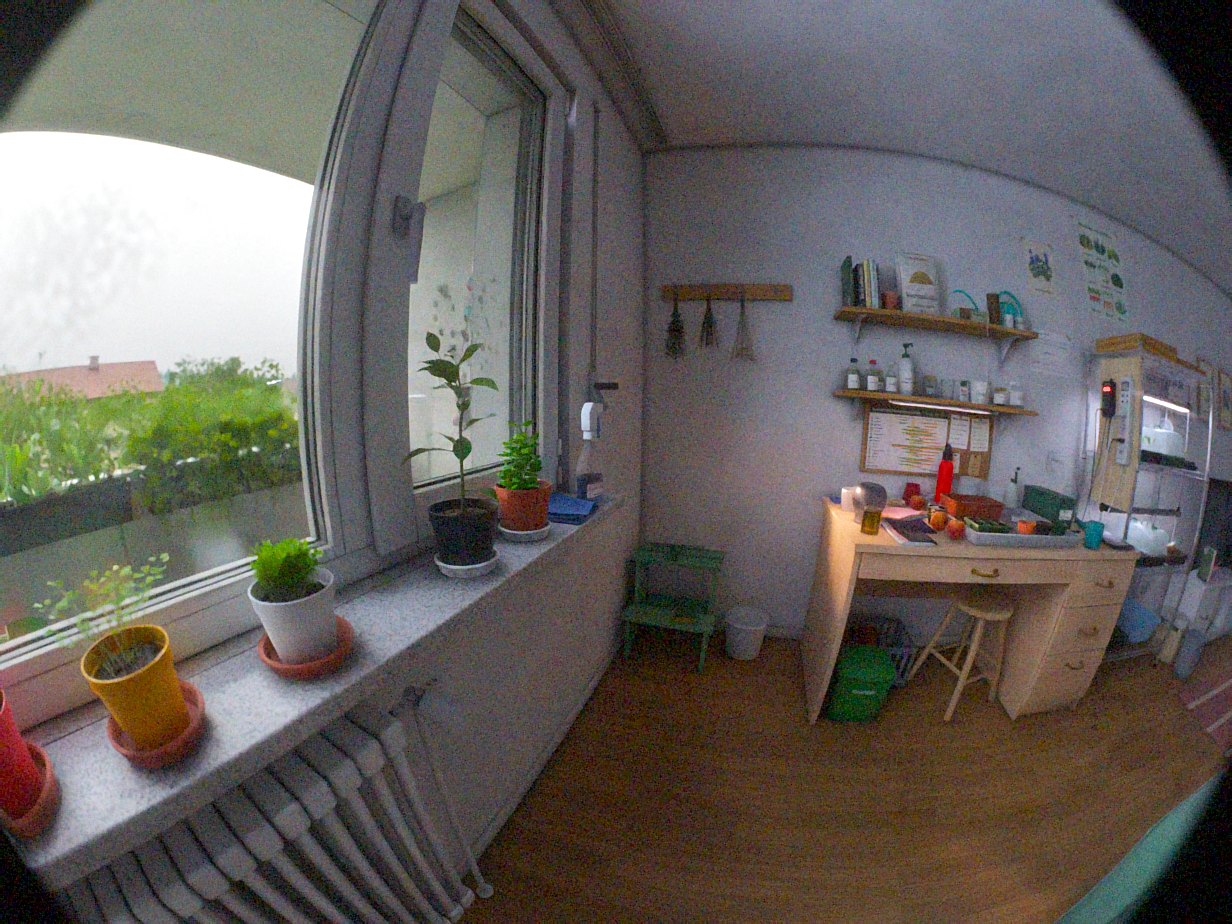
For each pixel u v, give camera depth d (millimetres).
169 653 196
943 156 1123
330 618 359
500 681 883
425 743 523
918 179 1240
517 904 609
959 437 1392
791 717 1272
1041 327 1124
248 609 376
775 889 609
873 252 1416
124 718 132
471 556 602
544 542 775
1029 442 1244
